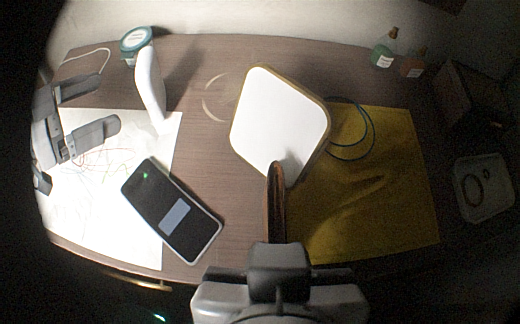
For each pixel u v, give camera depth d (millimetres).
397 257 317
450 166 418
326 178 358
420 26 492
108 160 295
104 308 531
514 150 595
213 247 280
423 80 524
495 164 443
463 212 355
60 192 240
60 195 237
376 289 1049
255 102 290
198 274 258
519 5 372
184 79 396
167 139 337
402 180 381
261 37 482
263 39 480
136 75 256
